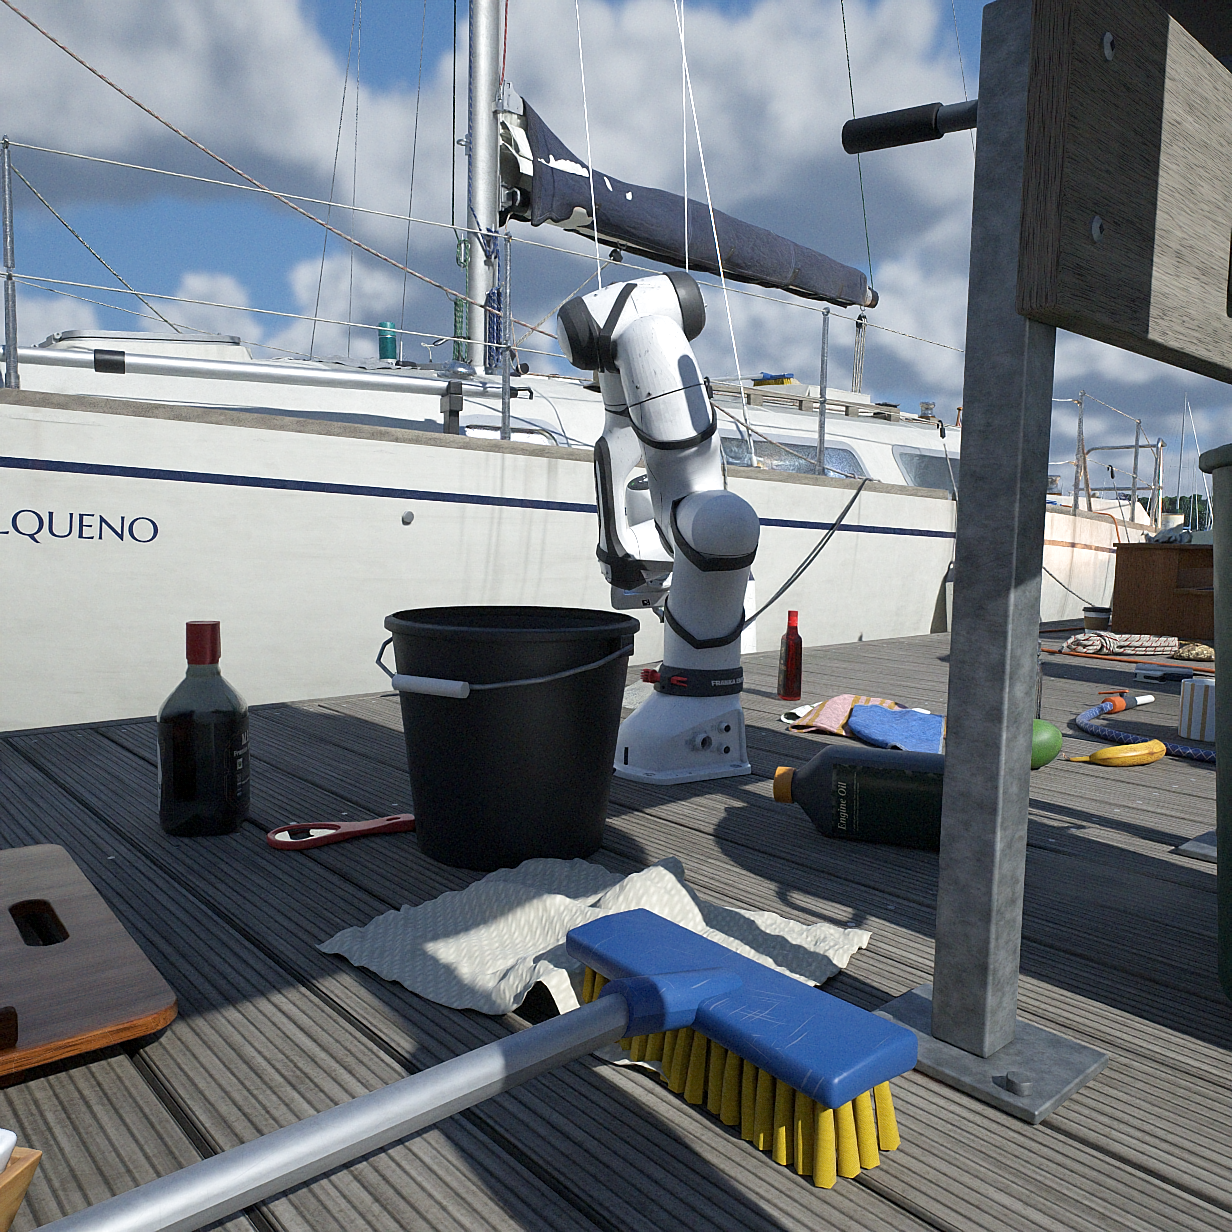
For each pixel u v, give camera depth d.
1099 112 0.563
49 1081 0.594
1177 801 1.276
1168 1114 0.583
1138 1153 0.545
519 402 3.281
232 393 2.838
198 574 2.522
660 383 1.331
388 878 0.943
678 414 1.336
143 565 2.473
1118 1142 0.555
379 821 1.084
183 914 0.846
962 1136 0.558
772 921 0.850
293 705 1.812
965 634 0.618
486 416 3.162
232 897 0.888
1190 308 0.676
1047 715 1.866
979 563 0.609
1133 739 1.596
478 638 0.910
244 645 2.628
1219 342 0.717
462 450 2.708
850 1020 0.546
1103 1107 0.589
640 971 0.608
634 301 1.399
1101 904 0.917
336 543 2.620
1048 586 4.530
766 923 0.847
